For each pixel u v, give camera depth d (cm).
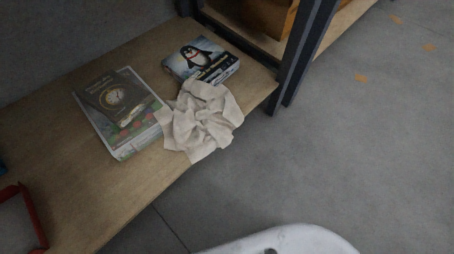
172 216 72.2
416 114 96.6
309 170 81.8
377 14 136.6
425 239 70.4
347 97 100.7
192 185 77.8
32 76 70.4
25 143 61.4
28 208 48.7
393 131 91.7
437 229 72.1
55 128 64.2
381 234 70.9
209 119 66.1
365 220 73.0
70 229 50.4
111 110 55.4
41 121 65.3
